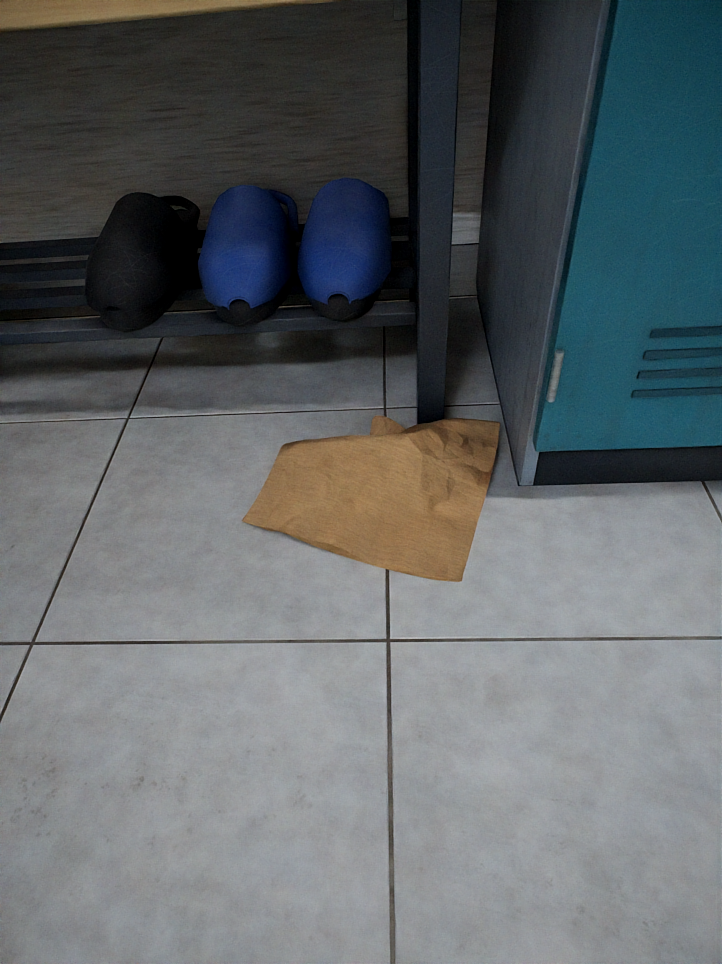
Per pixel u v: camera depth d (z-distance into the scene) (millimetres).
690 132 399
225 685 553
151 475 750
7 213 909
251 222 681
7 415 856
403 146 826
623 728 500
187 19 737
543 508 665
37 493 744
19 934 435
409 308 680
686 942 403
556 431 579
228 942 423
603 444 588
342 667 556
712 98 385
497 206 746
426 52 479
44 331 709
